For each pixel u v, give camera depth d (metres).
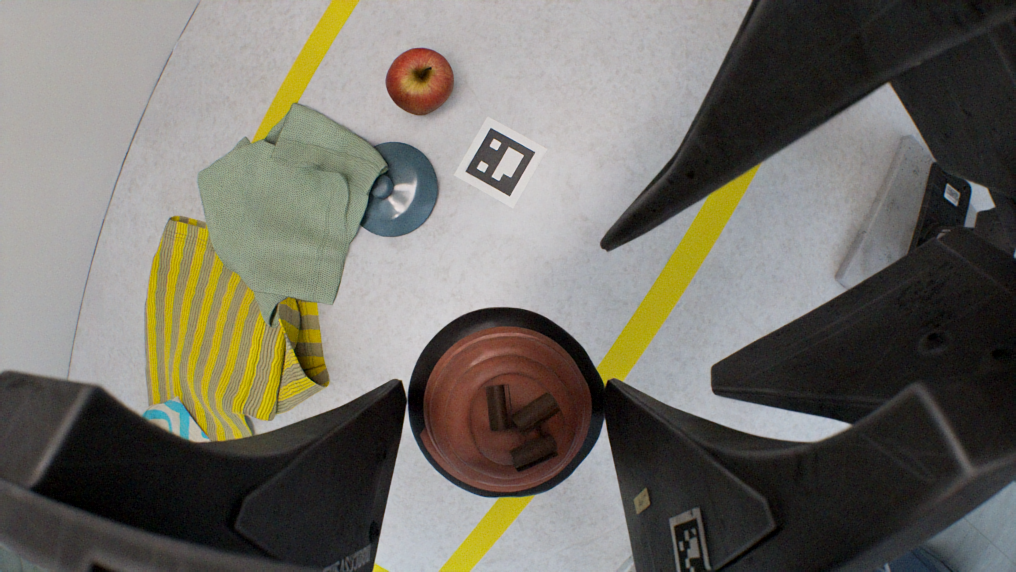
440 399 0.130
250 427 0.483
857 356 0.074
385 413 0.121
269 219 0.426
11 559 0.616
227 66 0.429
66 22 0.280
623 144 0.403
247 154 0.415
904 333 0.068
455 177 0.422
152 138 0.449
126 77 0.391
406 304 0.443
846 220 0.387
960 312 0.058
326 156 0.425
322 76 0.421
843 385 0.071
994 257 0.059
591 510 0.454
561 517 0.459
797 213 0.393
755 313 0.411
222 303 0.452
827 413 0.074
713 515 0.066
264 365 0.435
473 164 0.419
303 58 0.420
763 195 0.395
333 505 0.083
